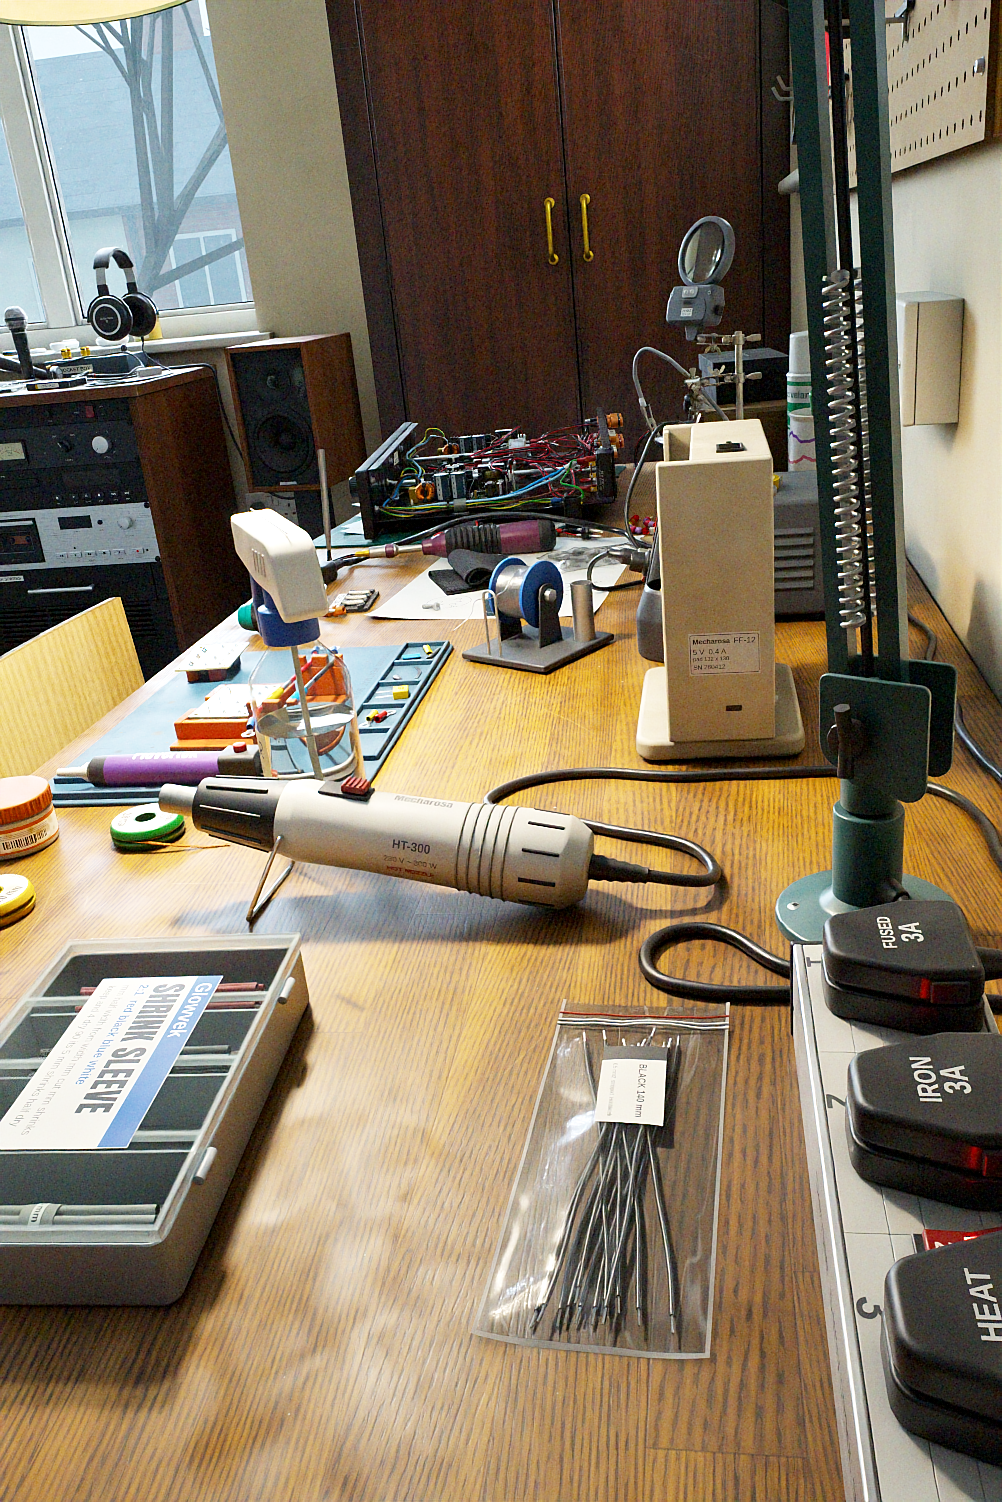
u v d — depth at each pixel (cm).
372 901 59.5
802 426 132.9
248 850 66.1
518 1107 44.0
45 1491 31.4
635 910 56.3
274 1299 36.7
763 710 69.0
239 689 86.0
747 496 64.4
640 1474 30.3
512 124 247.0
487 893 56.2
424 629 103.4
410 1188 40.6
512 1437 31.6
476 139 249.1
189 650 104.1
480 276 259.6
